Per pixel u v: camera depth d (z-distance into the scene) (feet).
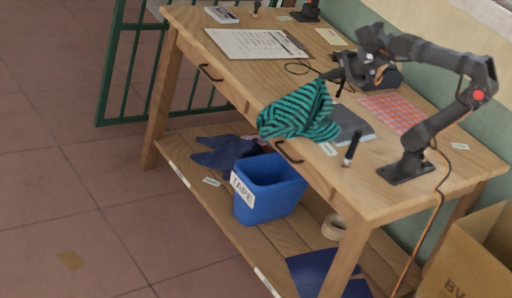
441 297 5.740
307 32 7.419
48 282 5.707
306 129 5.366
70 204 6.611
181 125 8.574
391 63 5.185
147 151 7.349
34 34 9.190
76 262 6.005
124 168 7.403
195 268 6.483
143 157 7.430
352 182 5.047
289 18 7.587
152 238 6.621
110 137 7.800
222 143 7.506
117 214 6.733
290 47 6.846
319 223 7.140
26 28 9.251
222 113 9.211
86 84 8.586
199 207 7.297
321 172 5.115
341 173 5.101
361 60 5.190
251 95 5.664
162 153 7.229
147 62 9.679
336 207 5.248
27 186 6.608
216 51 6.146
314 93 5.378
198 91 9.495
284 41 6.925
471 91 4.921
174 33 6.662
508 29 6.243
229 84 6.046
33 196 6.520
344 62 5.226
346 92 6.419
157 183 7.388
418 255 7.457
